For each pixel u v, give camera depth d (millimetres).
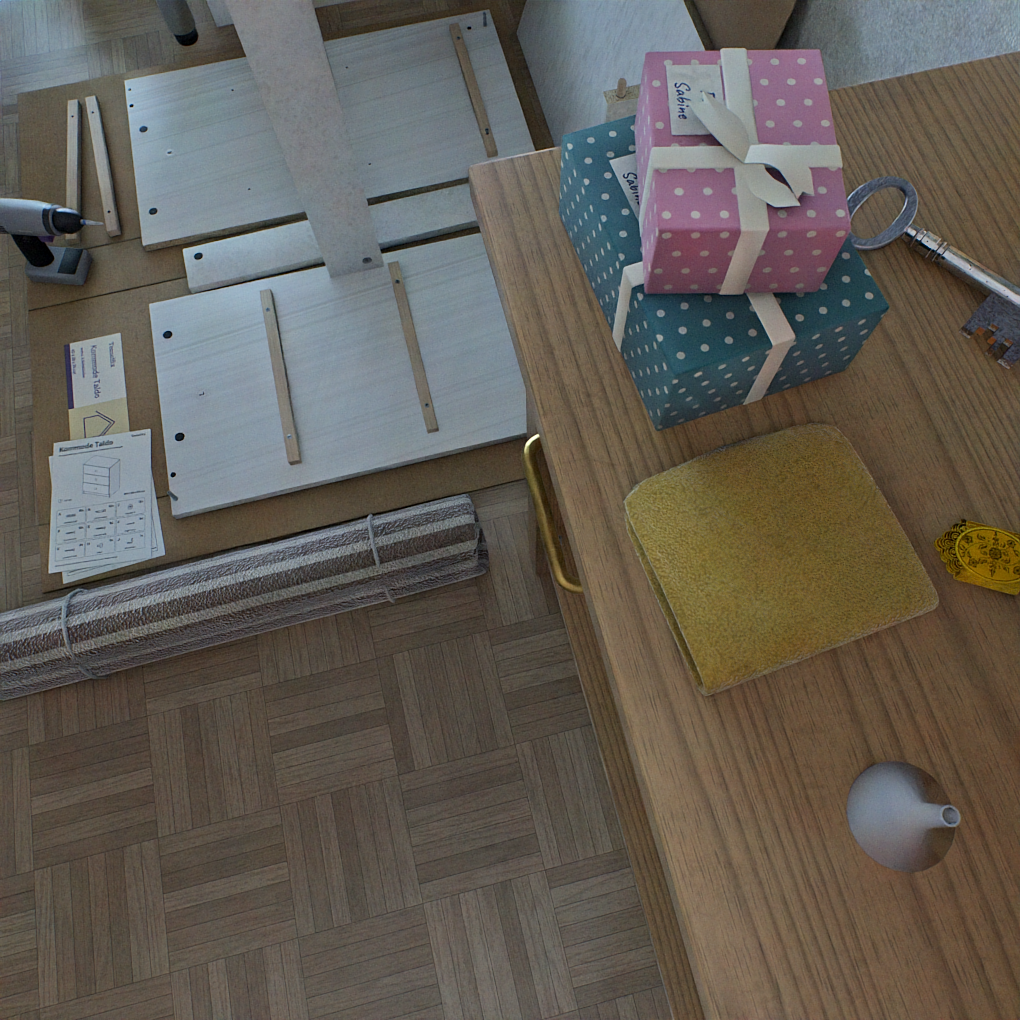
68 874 1062
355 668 1149
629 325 416
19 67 1546
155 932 1038
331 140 1093
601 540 412
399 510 1142
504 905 1043
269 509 1227
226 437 1251
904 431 430
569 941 1028
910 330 451
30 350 1327
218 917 1043
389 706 1130
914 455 425
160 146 1449
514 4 1586
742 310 387
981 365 443
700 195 346
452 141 1444
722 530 395
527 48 1515
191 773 1103
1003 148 494
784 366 408
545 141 1468
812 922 351
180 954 1029
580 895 1046
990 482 420
